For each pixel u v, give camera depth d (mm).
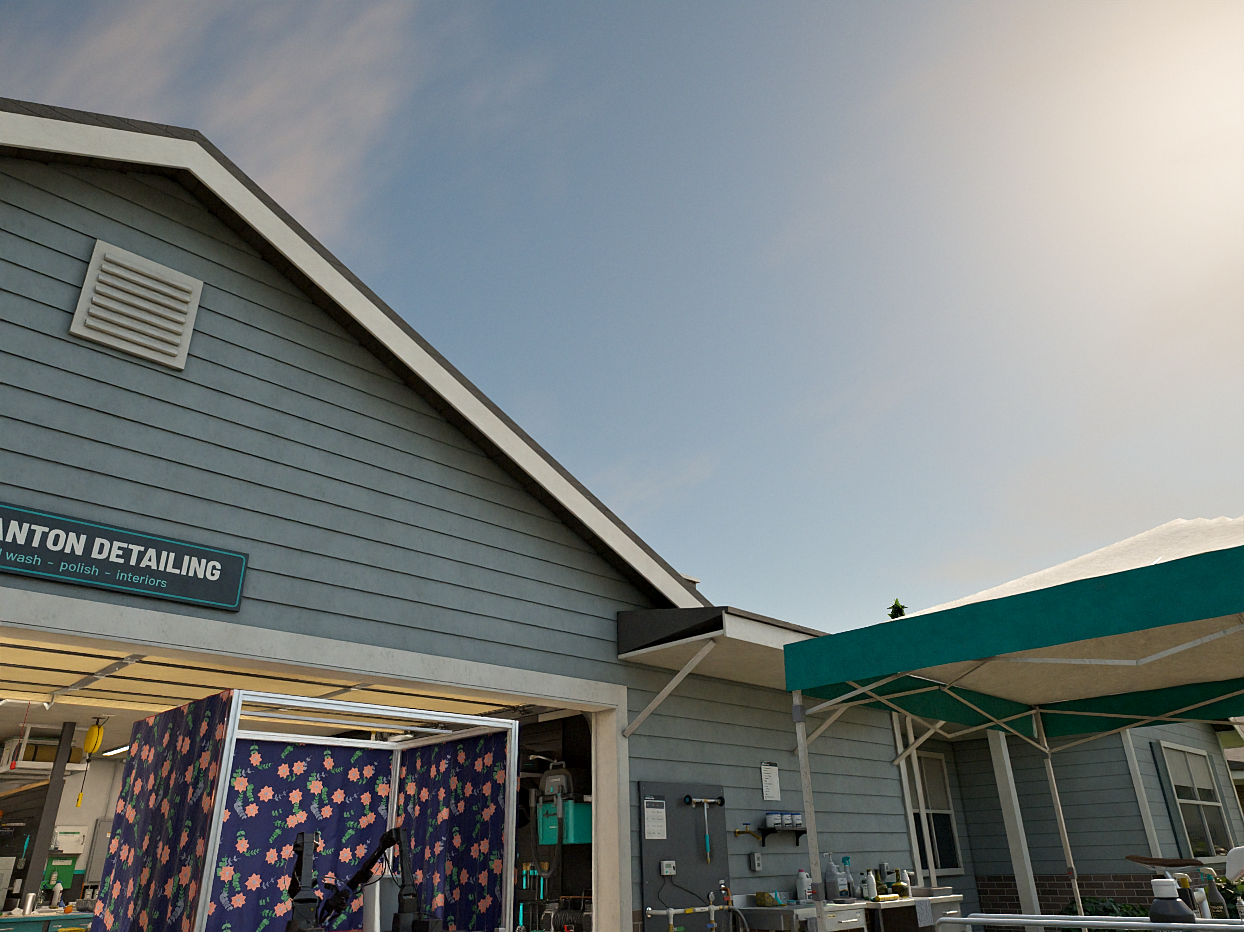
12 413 3829
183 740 3677
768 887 6335
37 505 3787
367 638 4698
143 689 5630
